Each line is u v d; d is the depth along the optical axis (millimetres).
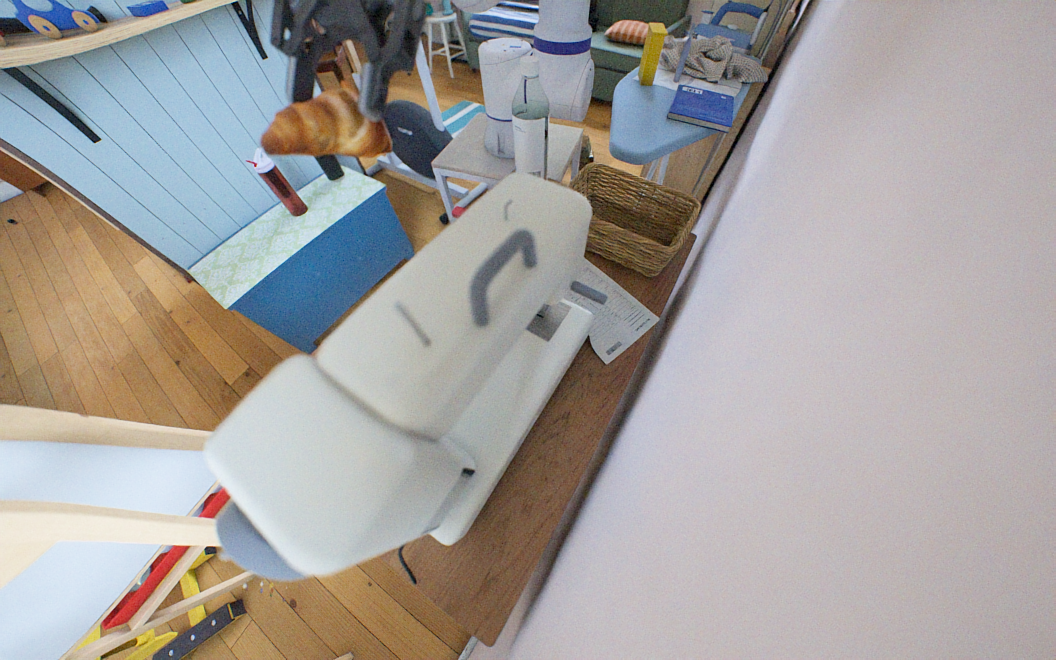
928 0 129
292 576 151
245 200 1085
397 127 1527
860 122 155
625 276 587
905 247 85
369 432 160
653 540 152
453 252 227
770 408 116
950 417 52
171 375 1208
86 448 298
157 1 581
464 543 362
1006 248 54
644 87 781
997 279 53
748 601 76
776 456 98
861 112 159
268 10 849
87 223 1764
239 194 1061
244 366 1245
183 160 857
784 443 98
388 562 348
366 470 150
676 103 699
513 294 216
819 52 376
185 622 774
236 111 922
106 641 431
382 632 819
